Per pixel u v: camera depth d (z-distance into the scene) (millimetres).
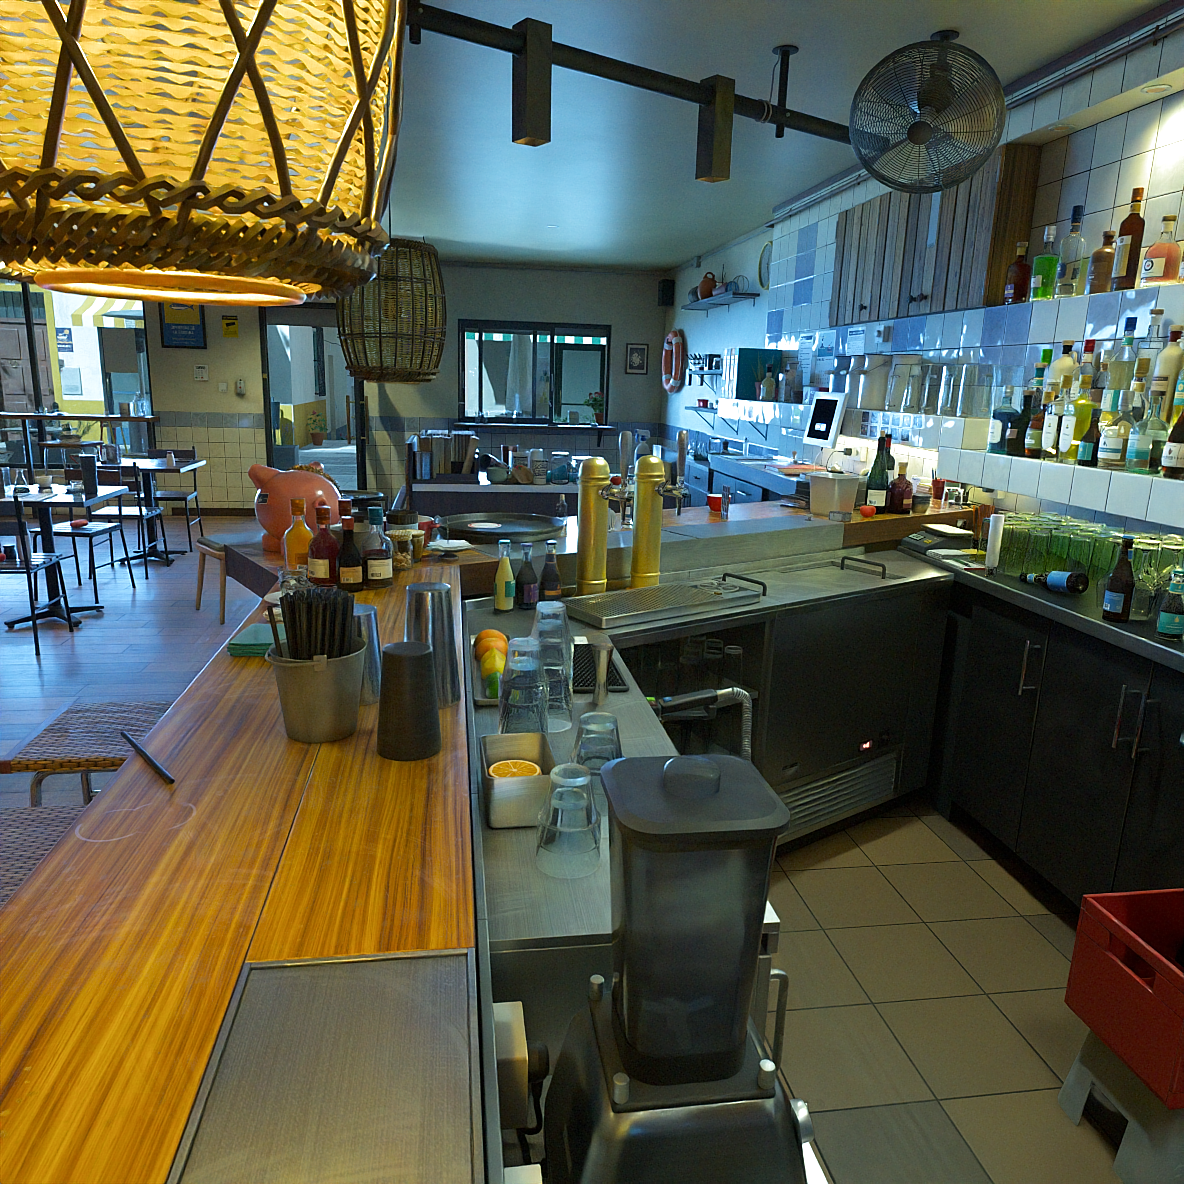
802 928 2488
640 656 2722
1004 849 2923
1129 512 2373
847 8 2709
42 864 865
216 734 1186
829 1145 1778
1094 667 2381
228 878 851
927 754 3135
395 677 1105
